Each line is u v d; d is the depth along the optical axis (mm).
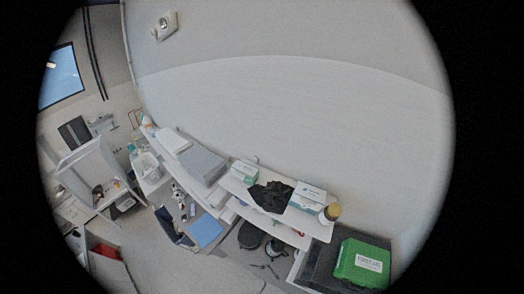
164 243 1397
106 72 1527
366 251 280
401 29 121
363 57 228
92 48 1079
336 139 388
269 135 572
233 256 827
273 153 608
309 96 386
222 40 470
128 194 1677
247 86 517
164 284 848
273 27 336
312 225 380
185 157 784
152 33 653
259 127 585
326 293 226
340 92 317
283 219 420
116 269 641
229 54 488
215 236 986
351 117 325
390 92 215
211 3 393
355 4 166
